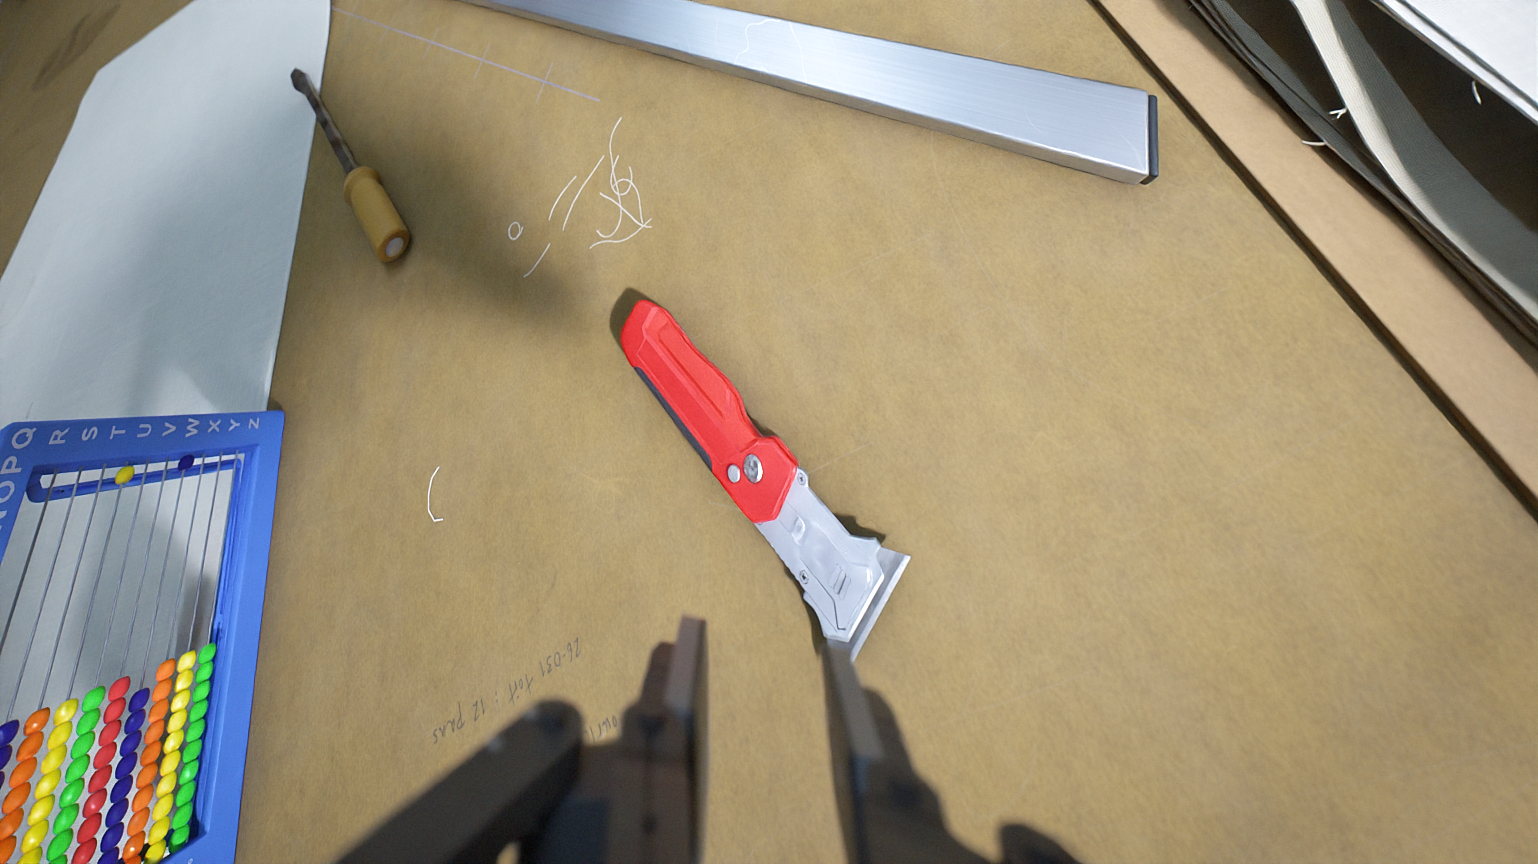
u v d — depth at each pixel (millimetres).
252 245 561
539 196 426
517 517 327
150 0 1055
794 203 337
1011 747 209
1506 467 186
